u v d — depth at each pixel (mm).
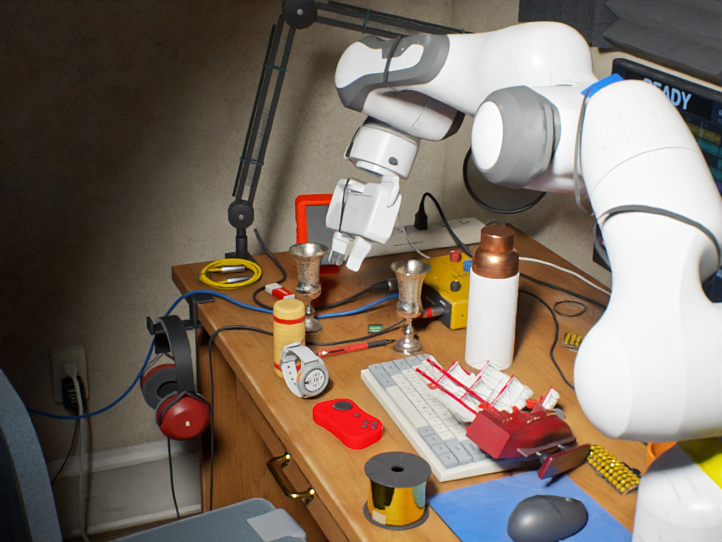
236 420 2230
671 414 932
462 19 2491
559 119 1142
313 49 2440
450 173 2636
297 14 1967
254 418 1777
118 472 2597
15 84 2228
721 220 1021
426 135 1566
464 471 1465
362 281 2064
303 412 1622
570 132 1135
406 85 1419
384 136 1618
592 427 1601
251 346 1811
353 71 1507
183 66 2344
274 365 1716
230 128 2429
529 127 1141
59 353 2427
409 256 2181
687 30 1746
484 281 1705
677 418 934
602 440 1569
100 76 2286
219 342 1853
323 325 1889
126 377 2536
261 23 2376
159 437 2620
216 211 2482
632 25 1910
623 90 1097
